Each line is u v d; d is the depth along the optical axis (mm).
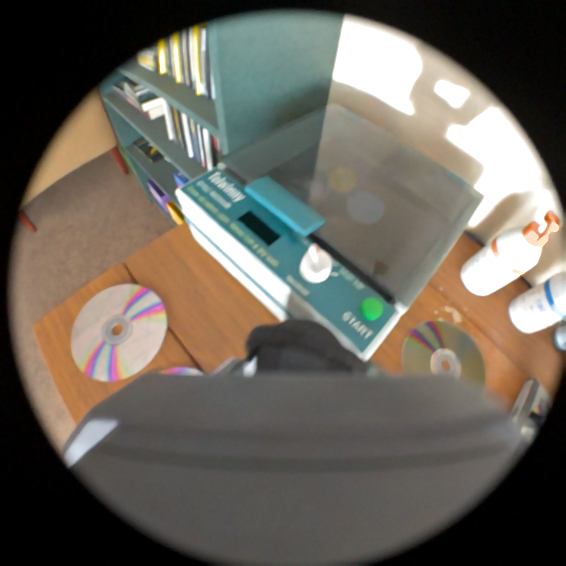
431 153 367
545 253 315
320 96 414
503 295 337
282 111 384
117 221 1225
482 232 381
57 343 255
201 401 52
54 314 269
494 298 333
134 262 309
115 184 1340
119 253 1144
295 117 414
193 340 274
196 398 54
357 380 63
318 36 310
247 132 369
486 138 292
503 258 270
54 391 849
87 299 282
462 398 51
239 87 301
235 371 110
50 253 1112
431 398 52
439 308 317
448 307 319
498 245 275
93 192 1304
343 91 405
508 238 263
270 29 259
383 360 282
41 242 1135
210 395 55
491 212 350
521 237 251
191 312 287
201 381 62
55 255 1109
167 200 1121
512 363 292
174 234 333
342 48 350
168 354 264
